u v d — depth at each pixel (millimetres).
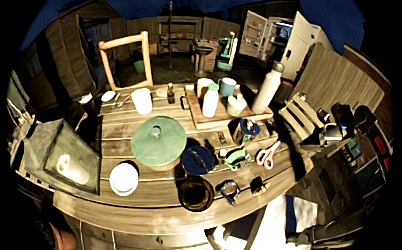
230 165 303
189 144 365
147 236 488
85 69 1534
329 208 470
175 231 174
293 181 275
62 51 691
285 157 352
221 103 538
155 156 241
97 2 894
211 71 2840
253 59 5107
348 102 645
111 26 2085
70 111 1247
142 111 420
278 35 2305
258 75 3368
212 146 369
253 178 294
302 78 1646
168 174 284
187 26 3808
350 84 547
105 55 967
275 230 210
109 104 464
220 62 2874
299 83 1758
